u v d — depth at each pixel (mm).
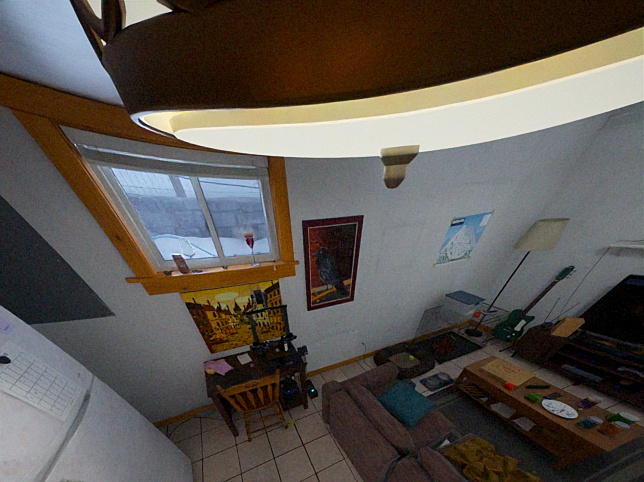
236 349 2169
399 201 1963
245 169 1420
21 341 943
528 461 2096
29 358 933
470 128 101
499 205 2519
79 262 1381
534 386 2182
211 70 57
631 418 1894
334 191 1686
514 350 3136
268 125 69
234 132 83
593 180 2585
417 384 2823
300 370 2053
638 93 115
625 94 106
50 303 1440
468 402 2596
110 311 1566
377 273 2342
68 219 1278
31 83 1063
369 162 1683
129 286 1523
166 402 2219
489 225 2640
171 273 1581
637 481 2033
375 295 2531
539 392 2170
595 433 1863
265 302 1747
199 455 2131
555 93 65
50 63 751
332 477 1957
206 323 1858
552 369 3032
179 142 1243
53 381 976
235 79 55
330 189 1667
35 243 1290
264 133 80
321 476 1963
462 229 2491
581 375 2728
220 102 59
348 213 1826
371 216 1928
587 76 56
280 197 1545
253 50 51
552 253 2896
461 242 2609
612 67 57
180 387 2175
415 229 2213
